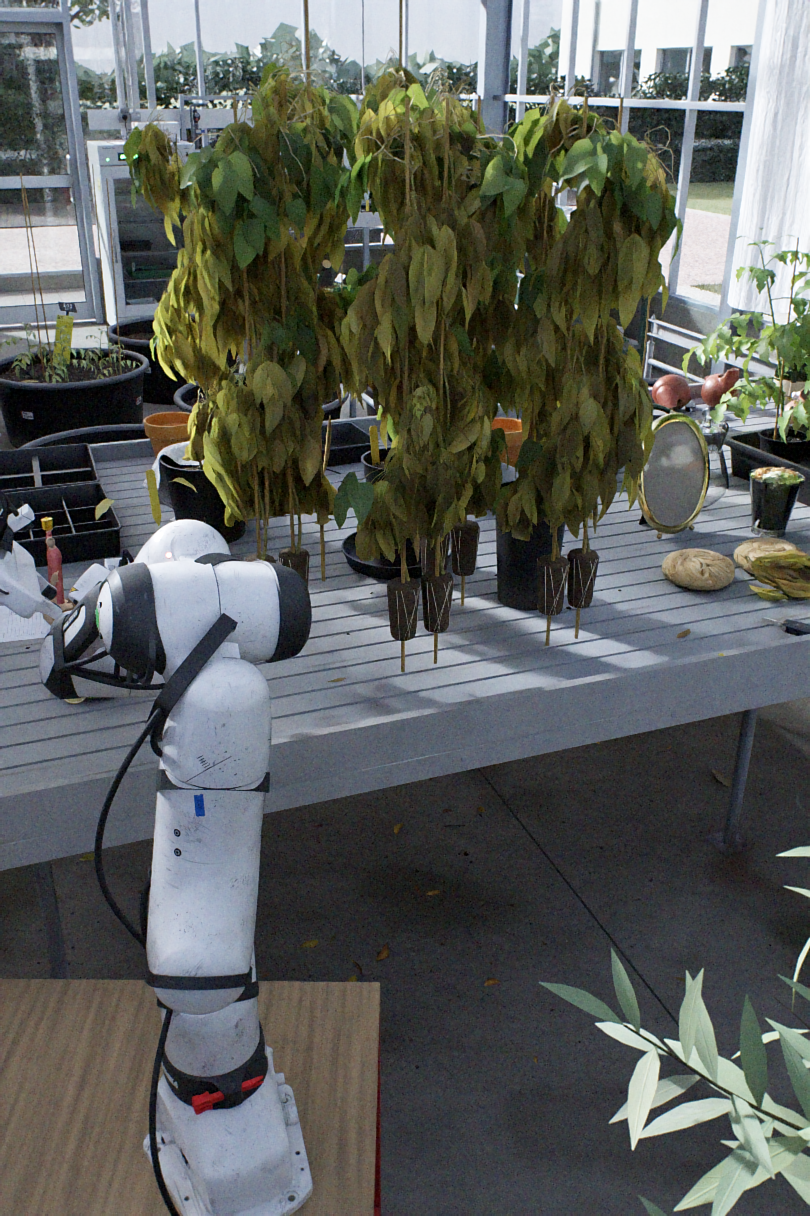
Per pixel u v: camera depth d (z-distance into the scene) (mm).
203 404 2334
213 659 1073
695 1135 1985
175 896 1099
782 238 5717
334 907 2527
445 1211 1851
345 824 2807
